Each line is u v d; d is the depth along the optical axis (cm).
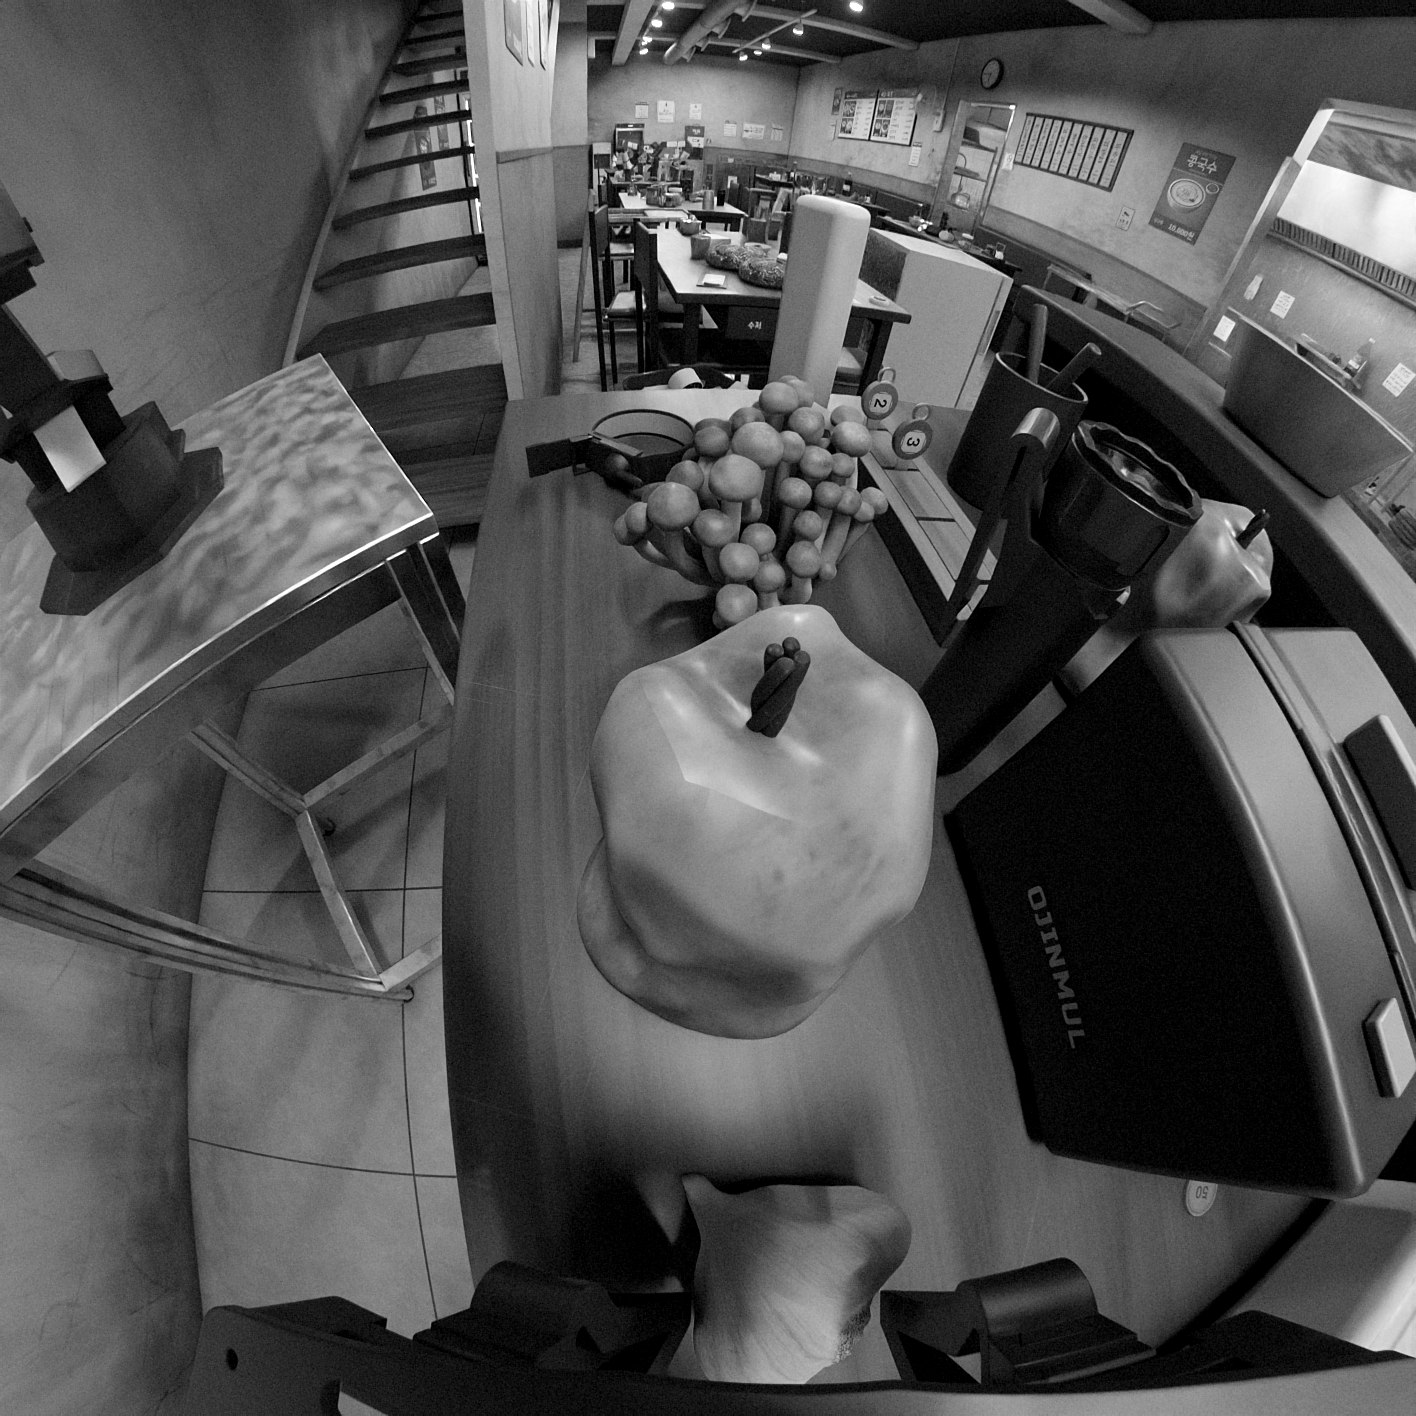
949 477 32.6
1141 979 9.8
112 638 23.6
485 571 25.4
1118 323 30.0
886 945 17.0
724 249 125.9
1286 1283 6.3
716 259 127.5
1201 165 125.8
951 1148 13.1
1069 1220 11.1
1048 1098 12.5
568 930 16.8
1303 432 15.6
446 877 17.4
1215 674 9.2
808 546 19.1
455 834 18.2
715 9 226.1
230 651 25.7
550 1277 6.2
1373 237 89.3
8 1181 24.5
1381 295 119.5
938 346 165.9
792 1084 14.5
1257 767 7.8
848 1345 7.1
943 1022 15.5
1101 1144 9.8
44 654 22.5
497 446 32.0
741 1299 7.9
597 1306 6.0
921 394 184.8
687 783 7.2
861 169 453.2
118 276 53.7
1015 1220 11.4
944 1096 14.1
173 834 88.1
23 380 13.4
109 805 69.6
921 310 153.8
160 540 27.5
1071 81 165.1
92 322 51.5
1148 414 23.4
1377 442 12.2
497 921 16.7
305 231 120.7
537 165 118.6
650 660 22.9
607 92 501.3
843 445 19.6
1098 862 11.6
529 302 117.3
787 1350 6.7
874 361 137.4
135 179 46.7
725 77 495.1
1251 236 122.5
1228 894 7.6
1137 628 19.3
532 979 15.8
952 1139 13.3
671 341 151.8
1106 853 11.4
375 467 32.8
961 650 16.6
